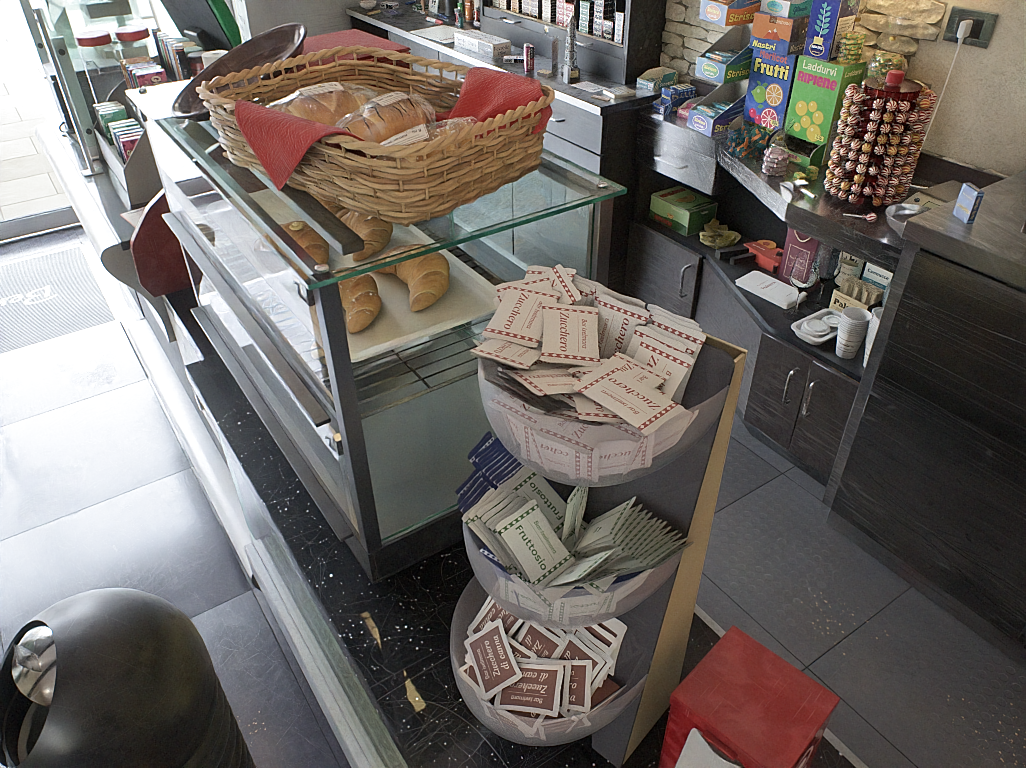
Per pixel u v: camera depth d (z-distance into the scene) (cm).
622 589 64.9
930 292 168.8
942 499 184.5
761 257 261.7
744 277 253.9
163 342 234.7
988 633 194.4
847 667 190.6
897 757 172.4
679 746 72.1
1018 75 190.5
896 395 185.2
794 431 234.7
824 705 67.7
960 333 166.3
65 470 252.6
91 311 334.0
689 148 256.4
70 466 254.2
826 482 240.1
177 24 207.9
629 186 288.9
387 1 404.4
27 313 333.5
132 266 158.3
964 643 195.5
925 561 194.9
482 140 78.8
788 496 238.2
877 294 225.5
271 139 79.5
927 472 185.4
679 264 280.5
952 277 163.5
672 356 56.7
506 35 333.8
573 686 70.8
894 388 185.0
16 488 246.1
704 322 277.5
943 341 170.2
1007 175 200.6
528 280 63.4
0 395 286.1
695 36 269.4
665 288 291.7
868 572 214.1
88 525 232.8
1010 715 179.8
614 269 307.1
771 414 240.4
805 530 226.9
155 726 113.1
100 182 174.7
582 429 57.1
